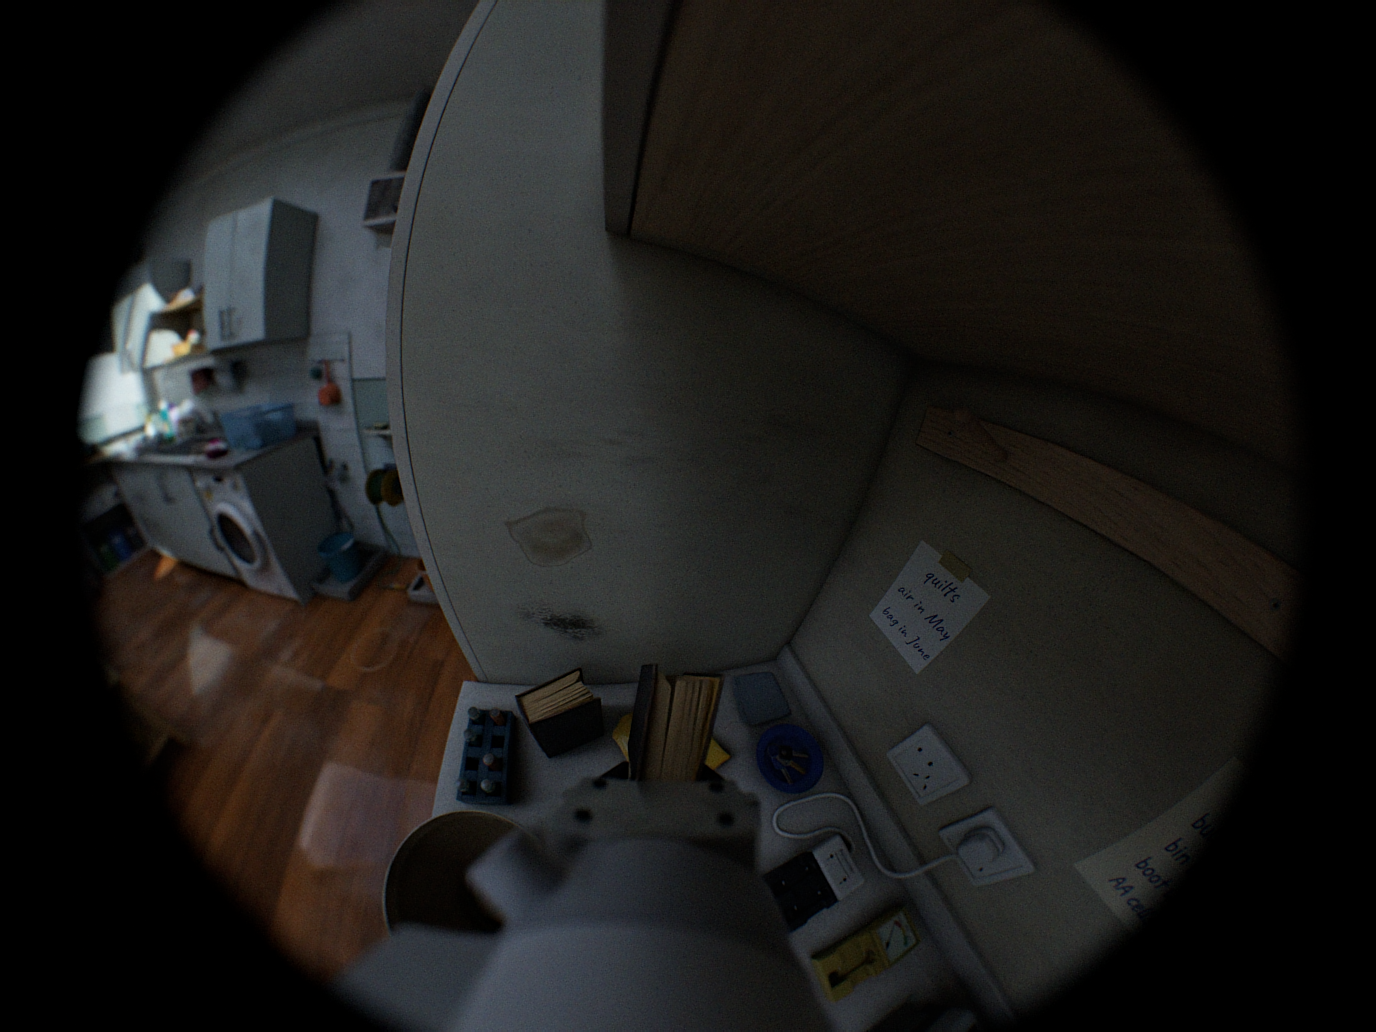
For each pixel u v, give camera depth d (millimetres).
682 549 305
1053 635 122
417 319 138
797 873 161
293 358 619
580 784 81
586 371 201
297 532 723
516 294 158
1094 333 58
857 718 304
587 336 189
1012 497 176
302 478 757
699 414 243
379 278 707
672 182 92
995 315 107
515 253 143
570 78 77
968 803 130
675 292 191
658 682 160
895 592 294
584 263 163
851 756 282
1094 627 91
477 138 85
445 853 99
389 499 1040
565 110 94
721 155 70
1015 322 100
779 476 297
